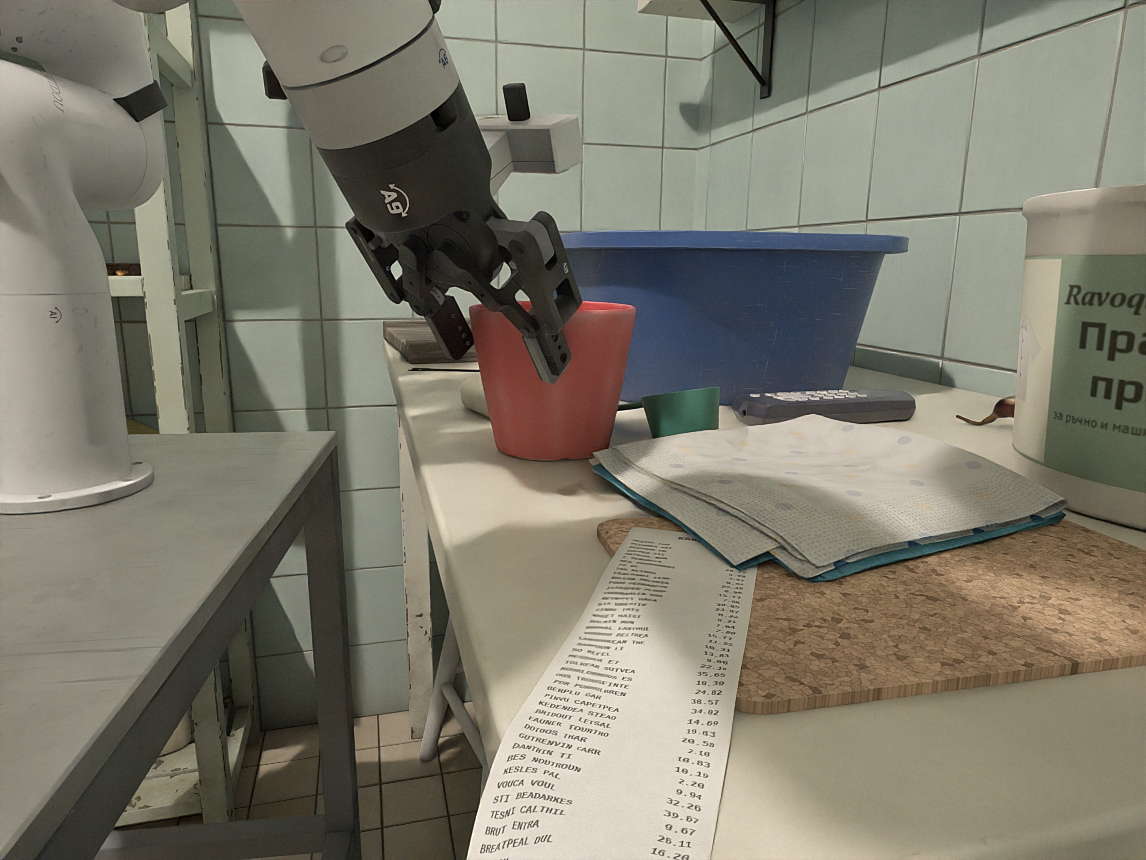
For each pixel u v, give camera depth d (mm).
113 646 354
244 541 488
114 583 423
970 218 768
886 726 205
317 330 1268
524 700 215
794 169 1072
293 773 1283
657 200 1375
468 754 1337
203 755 1058
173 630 370
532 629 257
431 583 1420
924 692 220
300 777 1273
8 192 502
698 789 178
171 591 413
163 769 1140
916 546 314
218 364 1205
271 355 1258
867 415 592
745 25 1185
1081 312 366
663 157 1362
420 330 1128
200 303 1097
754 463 409
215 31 1137
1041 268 392
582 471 452
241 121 1172
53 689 318
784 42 1081
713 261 615
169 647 358
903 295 868
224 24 1138
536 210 1321
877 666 227
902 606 268
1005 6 715
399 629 1423
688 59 1337
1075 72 649
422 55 315
